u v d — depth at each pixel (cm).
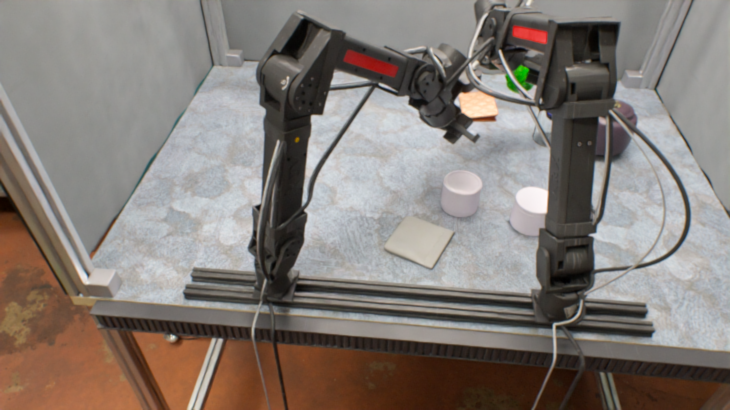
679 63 136.6
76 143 94.4
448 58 92.1
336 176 119.2
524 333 89.5
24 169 75.3
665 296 95.4
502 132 132.4
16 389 178.4
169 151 125.3
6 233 231.2
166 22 124.4
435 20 145.5
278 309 92.4
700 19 128.3
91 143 98.8
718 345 88.1
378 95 144.8
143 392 120.0
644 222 109.3
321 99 71.5
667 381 182.9
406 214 110.3
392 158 124.2
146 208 110.9
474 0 141.1
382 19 146.6
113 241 103.9
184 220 108.4
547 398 177.8
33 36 82.0
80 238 97.9
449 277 98.1
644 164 123.5
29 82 82.1
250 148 126.5
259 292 91.8
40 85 84.4
